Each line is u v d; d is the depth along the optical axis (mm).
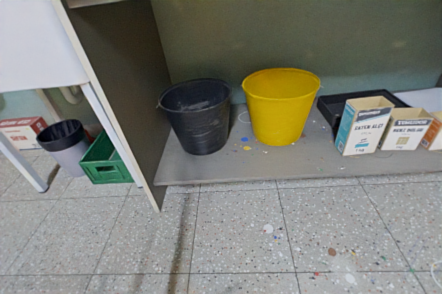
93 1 465
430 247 699
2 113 1366
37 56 641
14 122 1326
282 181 970
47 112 1350
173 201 954
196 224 856
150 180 836
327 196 885
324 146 902
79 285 732
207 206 914
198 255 763
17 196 1086
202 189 987
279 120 833
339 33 1022
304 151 893
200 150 921
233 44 1068
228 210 888
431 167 761
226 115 873
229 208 894
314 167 822
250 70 1145
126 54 713
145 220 896
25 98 1294
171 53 1104
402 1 937
